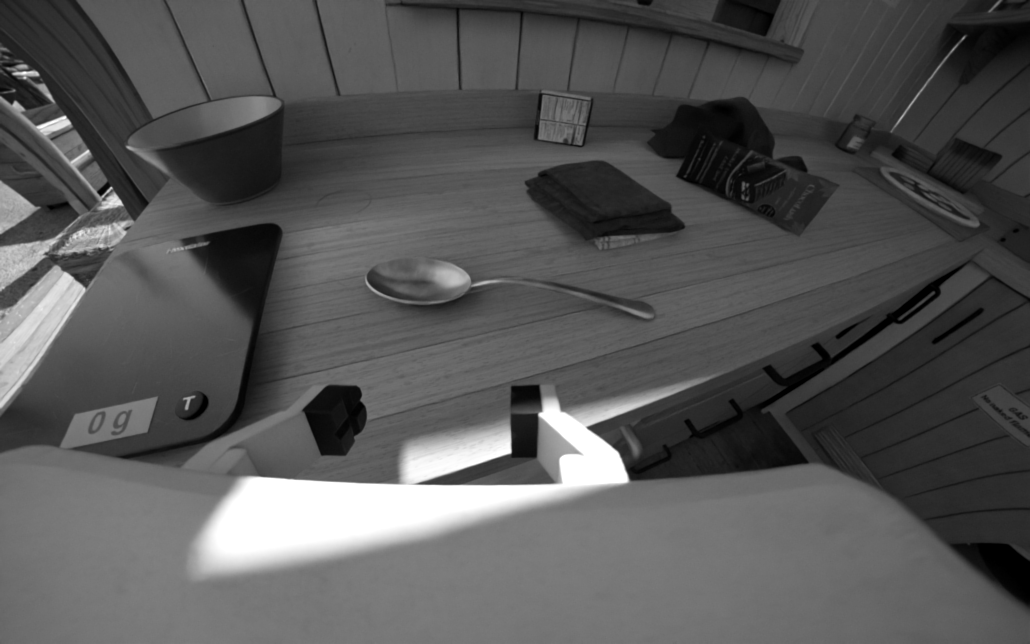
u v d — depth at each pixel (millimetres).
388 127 460
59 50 253
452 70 442
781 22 577
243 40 323
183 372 165
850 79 682
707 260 315
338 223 304
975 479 552
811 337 260
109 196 734
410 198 345
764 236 364
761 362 250
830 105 738
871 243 396
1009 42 616
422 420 182
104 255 598
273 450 75
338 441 87
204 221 293
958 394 580
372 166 392
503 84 481
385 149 431
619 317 250
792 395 1035
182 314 193
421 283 251
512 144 477
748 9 576
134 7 255
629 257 305
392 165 398
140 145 254
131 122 327
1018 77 619
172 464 147
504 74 470
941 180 706
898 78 726
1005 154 662
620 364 220
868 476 808
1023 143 632
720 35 489
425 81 441
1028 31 577
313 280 249
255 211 309
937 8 577
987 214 660
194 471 51
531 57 462
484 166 414
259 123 270
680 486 51
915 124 840
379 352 210
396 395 191
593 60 494
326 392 92
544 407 86
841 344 684
